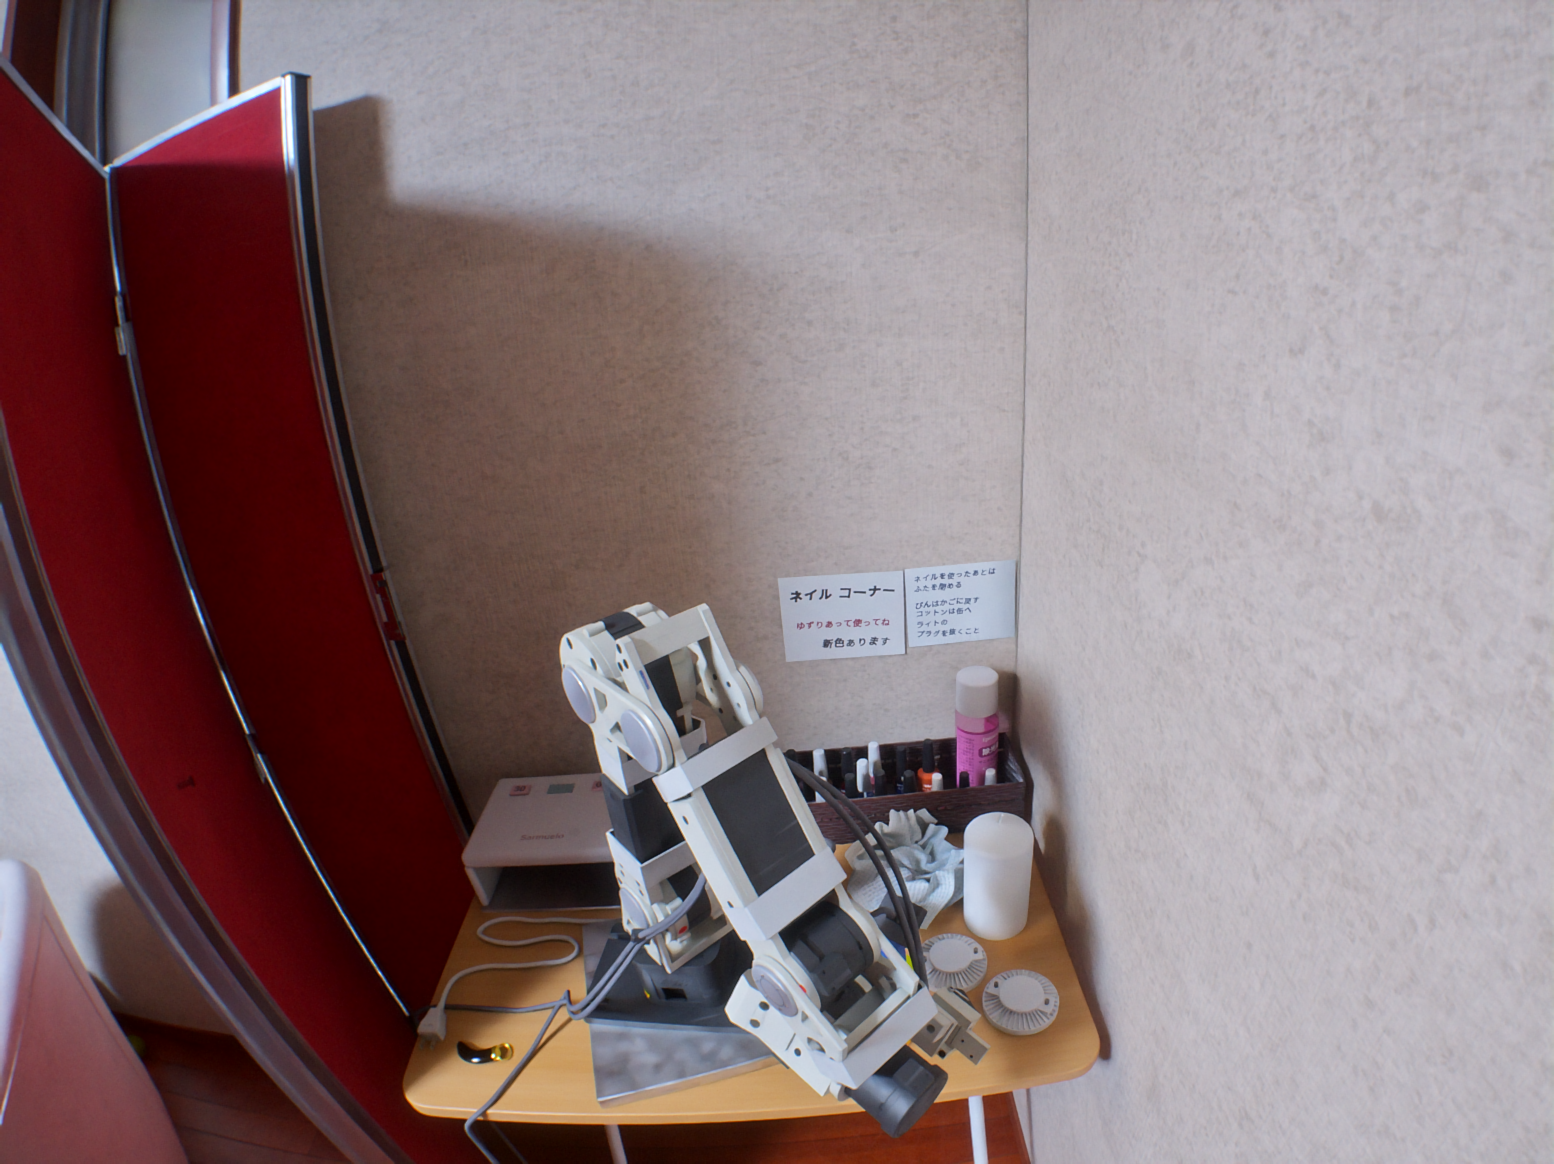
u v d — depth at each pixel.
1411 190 0.233
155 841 0.367
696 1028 0.644
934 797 0.900
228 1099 1.020
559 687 0.900
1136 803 0.591
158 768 0.429
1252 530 0.390
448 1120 0.921
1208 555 0.443
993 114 0.691
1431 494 0.254
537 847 0.768
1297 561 0.350
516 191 0.645
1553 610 0.201
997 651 0.975
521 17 0.563
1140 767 0.578
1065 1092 0.860
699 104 0.643
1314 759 0.346
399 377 0.702
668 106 0.638
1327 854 0.335
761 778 0.471
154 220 0.496
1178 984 0.517
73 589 0.340
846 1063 0.447
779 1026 0.502
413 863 0.893
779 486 0.836
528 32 0.572
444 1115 0.555
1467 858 0.242
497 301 0.691
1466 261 0.215
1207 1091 0.465
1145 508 0.531
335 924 0.894
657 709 0.431
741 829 0.453
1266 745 0.391
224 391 0.596
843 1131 1.202
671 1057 0.618
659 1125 1.186
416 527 0.778
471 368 0.716
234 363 0.585
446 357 0.705
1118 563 0.595
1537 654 0.208
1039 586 0.840
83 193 0.395
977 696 0.904
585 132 0.633
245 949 0.469
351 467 0.666
